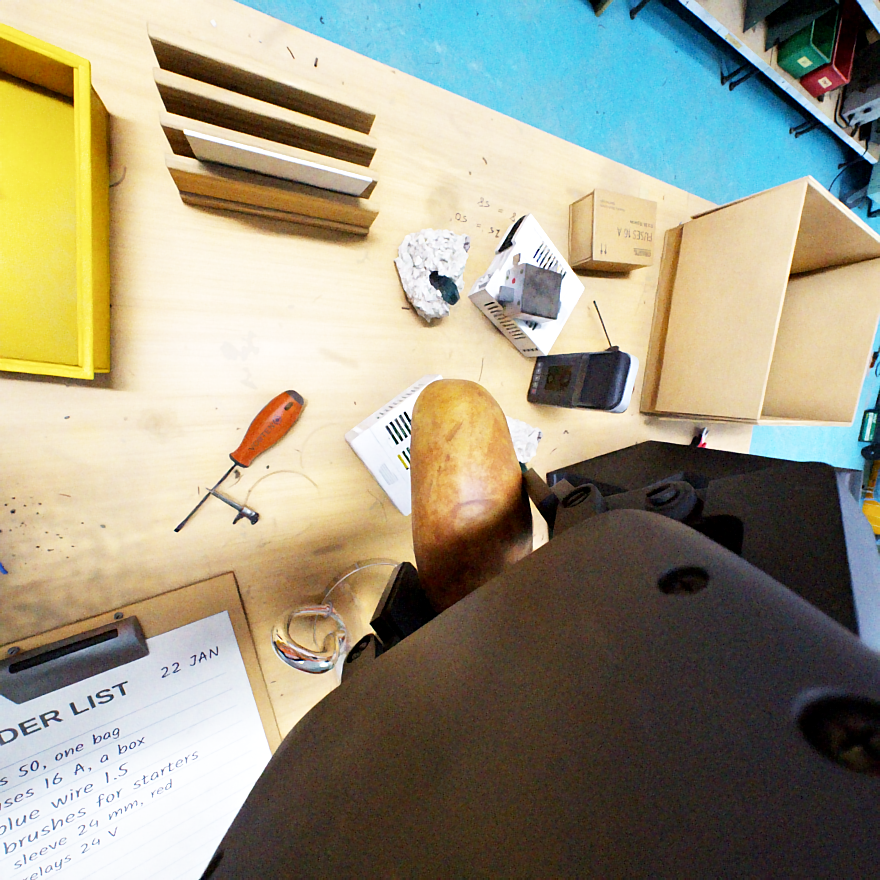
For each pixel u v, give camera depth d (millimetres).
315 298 302
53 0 209
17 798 261
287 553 327
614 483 402
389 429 325
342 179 231
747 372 410
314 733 65
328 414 324
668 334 486
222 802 333
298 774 56
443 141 330
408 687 55
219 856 55
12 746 255
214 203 252
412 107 313
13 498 237
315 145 261
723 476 385
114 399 252
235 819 60
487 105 1199
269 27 258
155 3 229
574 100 1357
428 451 125
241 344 283
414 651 65
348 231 301
